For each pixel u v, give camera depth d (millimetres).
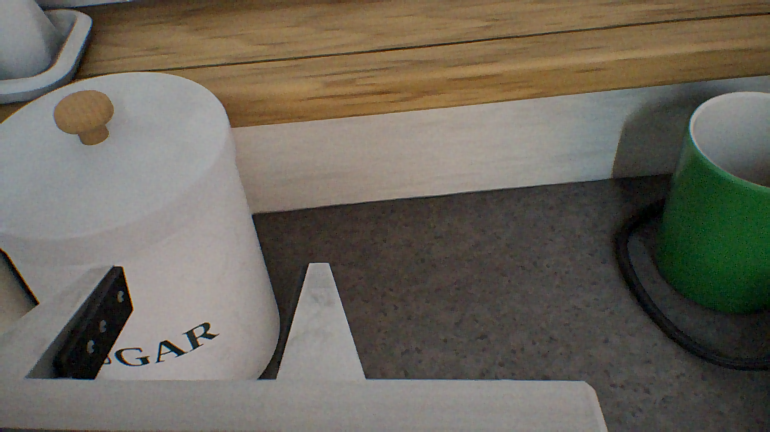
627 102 431
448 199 466
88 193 269
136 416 86
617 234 434
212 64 389
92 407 87
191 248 290
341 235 448
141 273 281
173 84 322
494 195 466
